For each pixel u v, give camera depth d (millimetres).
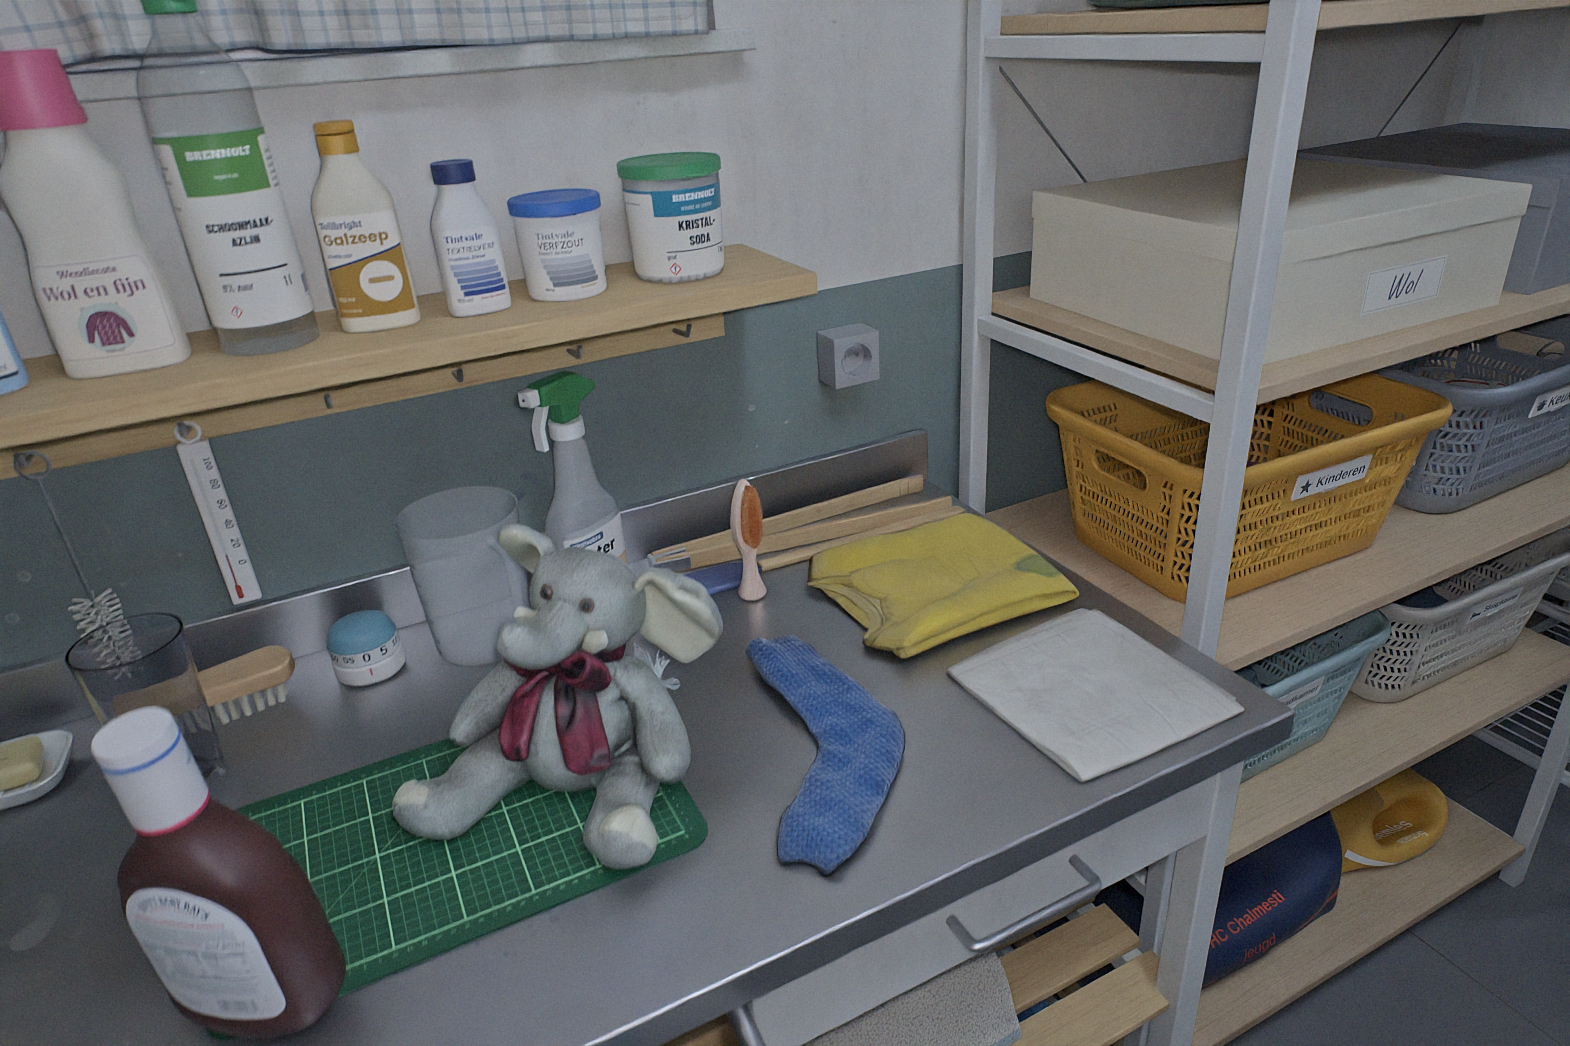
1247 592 1203
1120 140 1306
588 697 794
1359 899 1662
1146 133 1321
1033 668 948
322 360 798
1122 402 1337
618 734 813
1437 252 1036
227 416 930
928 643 985
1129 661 950
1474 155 1242
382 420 1010
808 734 891
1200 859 970
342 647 972
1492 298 1109
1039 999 1093
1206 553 1003
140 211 852
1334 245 960
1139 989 1091
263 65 824
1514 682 1521
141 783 550
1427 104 1555
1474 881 1686
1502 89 1625
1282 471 1071
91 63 877
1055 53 1020
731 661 998
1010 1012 1034
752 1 1021
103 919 746
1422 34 1491
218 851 583
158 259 871
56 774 871
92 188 737
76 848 814
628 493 1170
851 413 1273
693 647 843
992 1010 1023
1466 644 1491
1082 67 1236
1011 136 1226
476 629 1077
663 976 674
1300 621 1143
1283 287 955
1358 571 1232
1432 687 1521
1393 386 1252
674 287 948
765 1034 758
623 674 820
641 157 974
